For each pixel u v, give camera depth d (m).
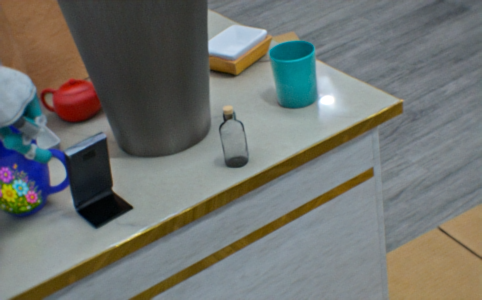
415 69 3.083
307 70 1.373
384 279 1.629
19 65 1.631
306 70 1.372
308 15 3.651
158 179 1.287
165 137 1.319
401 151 2.635
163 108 1.284
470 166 2.510
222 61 1.532
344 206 1.468
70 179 1.191
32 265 1.150
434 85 2.960
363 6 3.645
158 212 1.212
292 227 1.413
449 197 2.396
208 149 1.341
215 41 1.588
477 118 2.733
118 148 1.386
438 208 2.361
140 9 1.176
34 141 1.208
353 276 1.563
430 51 3.187
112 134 1.430
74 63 1.608
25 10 1.508
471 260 2.146
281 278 1.449
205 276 1.341
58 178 1.334
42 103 1.515
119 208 1.228
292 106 1.408
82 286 1.206
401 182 2.494
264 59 1.590
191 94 1.293
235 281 1.385
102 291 1.231
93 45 1.244
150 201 1.239
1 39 1.617
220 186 1.245
